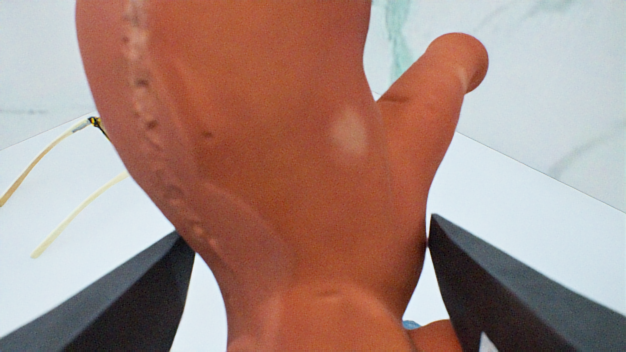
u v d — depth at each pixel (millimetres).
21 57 508
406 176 94
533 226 385
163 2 64
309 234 77
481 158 462
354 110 78
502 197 416
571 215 392
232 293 87
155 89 66
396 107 101
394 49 513
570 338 53
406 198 93
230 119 67
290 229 76
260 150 69
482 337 75
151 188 77
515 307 63
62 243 412
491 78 428
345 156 77
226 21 64
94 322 62
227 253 80
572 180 416
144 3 64
